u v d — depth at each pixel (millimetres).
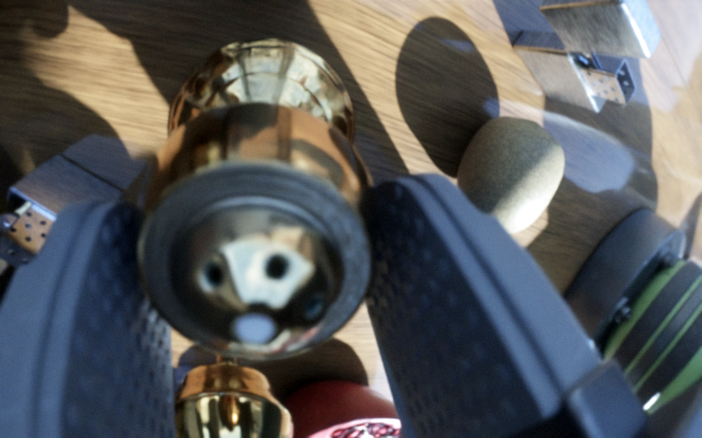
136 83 93
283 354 52
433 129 137
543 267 215
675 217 281
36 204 70
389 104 126
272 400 87
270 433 78
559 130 157
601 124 165
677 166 228
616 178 196
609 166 186
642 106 170
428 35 115
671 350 156
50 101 82
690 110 195
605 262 218
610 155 181
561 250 213
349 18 104
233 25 95
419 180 54
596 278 221
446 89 129
